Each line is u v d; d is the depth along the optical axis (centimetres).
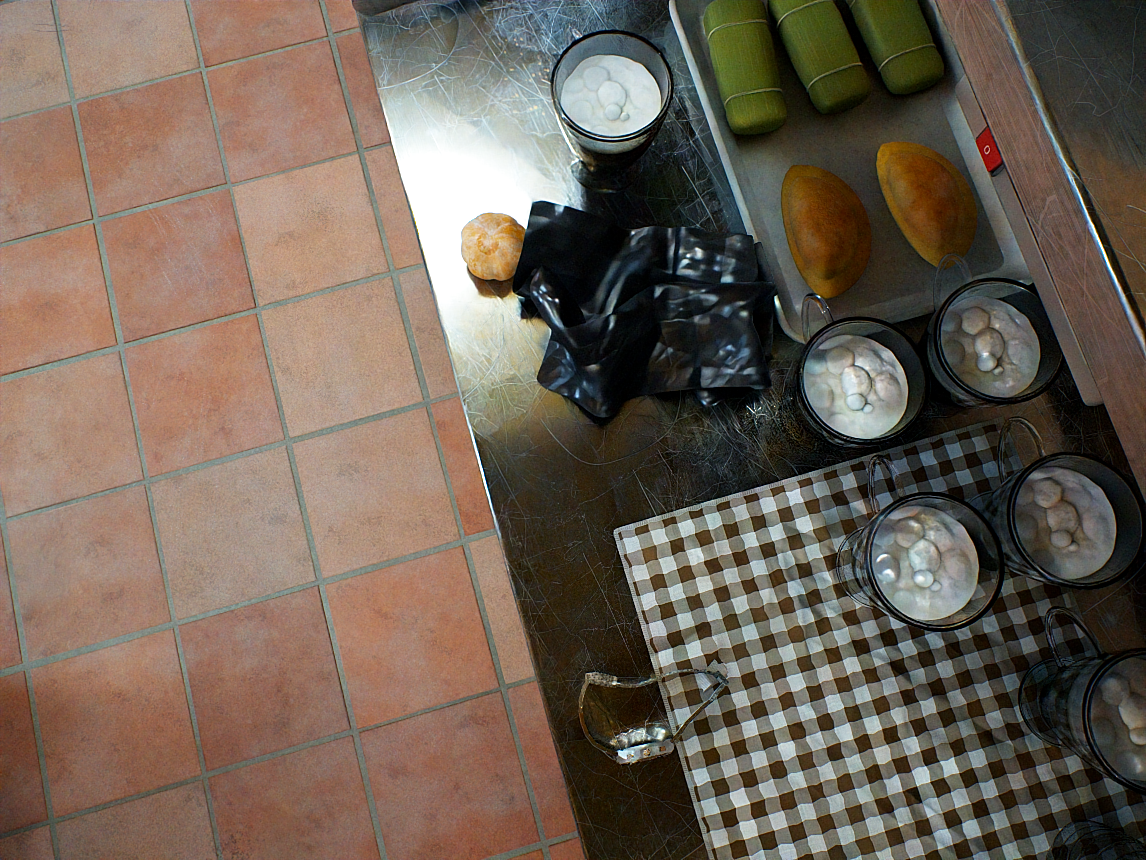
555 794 153.2
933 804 66.1
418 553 161.7
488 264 71.2
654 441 71.7
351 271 172.3
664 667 68.1
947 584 60.0
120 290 171.8
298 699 156.5
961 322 63.9
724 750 66.9
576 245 71.9
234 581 160.6
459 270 74.7
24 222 174.7
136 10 184.0
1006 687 67.7
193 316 170.6
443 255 75.0
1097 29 27.5
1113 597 69.1
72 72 181.3
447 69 78.5
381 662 157.7
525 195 76.0
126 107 179.6
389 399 167.2
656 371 71.6
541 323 73.8
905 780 66.4
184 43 182.4
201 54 182.1
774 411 72.2
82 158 177.6
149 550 161.8
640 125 67.0
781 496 70.7
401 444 165.5
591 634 68.7
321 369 168.4
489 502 70.9
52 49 182.3
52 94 180.3
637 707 67.6
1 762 154.6
